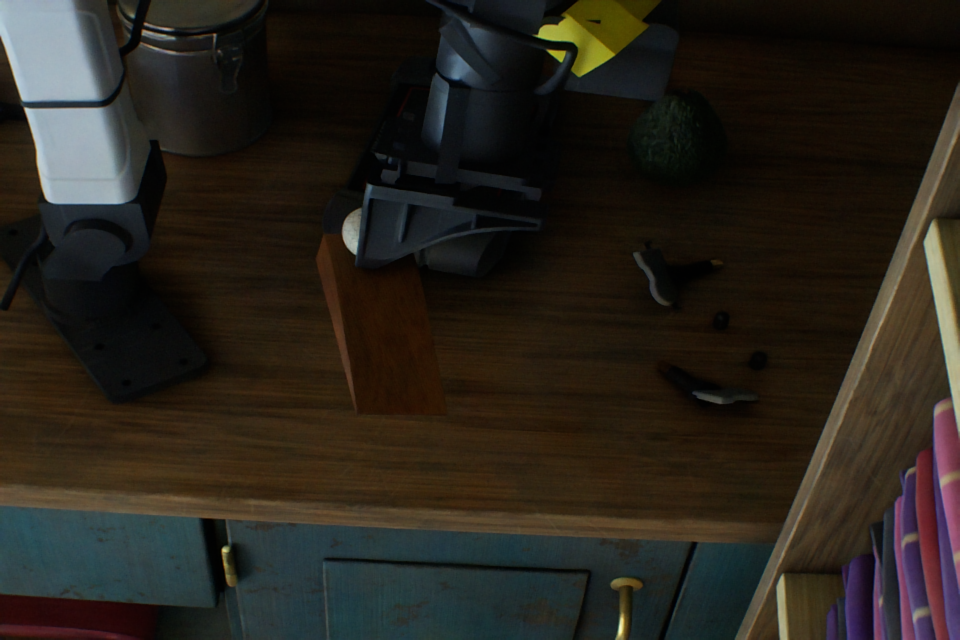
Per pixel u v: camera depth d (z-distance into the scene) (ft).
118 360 3.758
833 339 3.947
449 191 3.287
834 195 4.283
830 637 3.263
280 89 4.460
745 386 3.837
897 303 2.681
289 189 4.202
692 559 3.795
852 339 3.950
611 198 4.233
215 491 3.571
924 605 2.653
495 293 3.995
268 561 3.859
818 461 3.108
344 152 4.302
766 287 4.051
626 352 3.890
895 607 2.814
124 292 3.787
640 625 4.070
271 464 3.627
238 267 4.014
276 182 4.217
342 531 3.731
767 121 4.466
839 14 4.655
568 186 4.255
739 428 3.753
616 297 4.005
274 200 4.173
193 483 3.582
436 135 3.261
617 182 4.274
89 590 4.020
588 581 3.872
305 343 3.863
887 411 2.935
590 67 3.090
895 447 3.030
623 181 4.277
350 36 4.626
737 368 3.872
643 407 3.782
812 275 4.086
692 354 3.895
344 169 4.259
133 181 3.447
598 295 4.006
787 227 4.194
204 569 3.904
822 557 3.372
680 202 4.236
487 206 3.288
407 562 3.836
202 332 3.870
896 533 2.855
